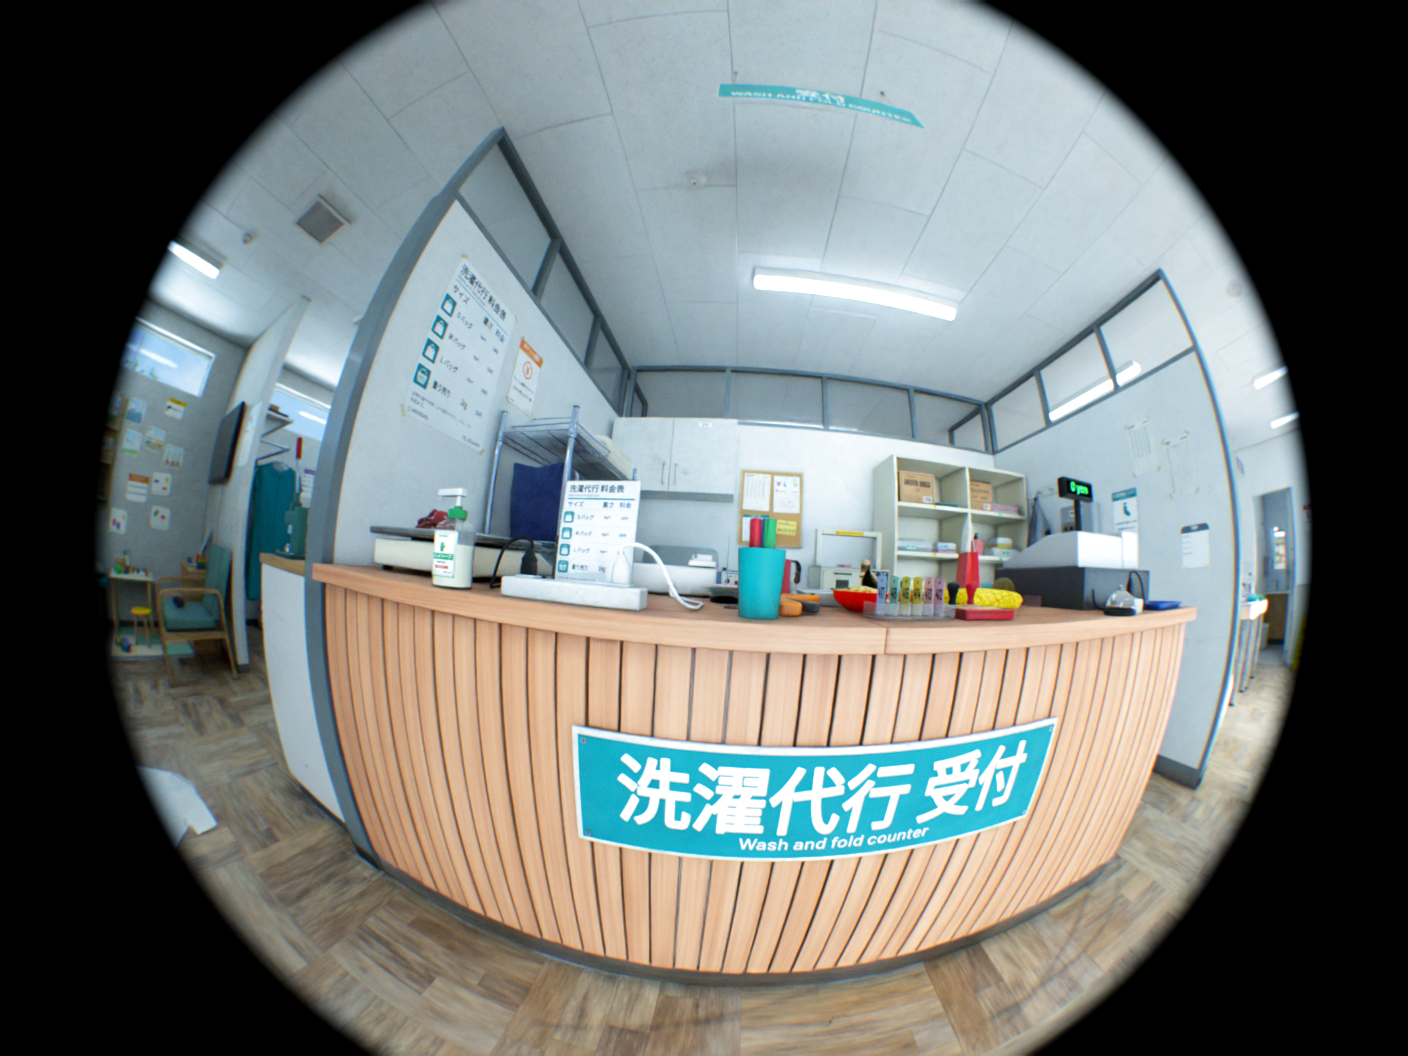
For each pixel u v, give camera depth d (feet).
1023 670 1.494
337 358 6.884
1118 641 1.392
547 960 1.460
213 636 2.520
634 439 8.305
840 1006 1.059
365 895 1.249
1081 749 1.363
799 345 8.136
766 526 1.698
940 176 2.720
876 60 1.198
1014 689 1.475
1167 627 1.311
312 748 1.917
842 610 2.221
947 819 1.412
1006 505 7.497
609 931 1.525
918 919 1.370
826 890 1.457
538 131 2.533
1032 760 1.385
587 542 2.135
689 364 9.512
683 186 3.872
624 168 3.463
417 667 1.734
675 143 3.043
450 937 1.322
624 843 1.545
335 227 2.640
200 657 2.455
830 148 2.849
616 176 3.606
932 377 8.356
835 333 7.397
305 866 1.040
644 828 1.546
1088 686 1.410
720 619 1.567
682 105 2.385
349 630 1.814
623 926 1.527
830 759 1.510
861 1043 0.616
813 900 1.460
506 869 1.599
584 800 1.579
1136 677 1.335
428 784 1.684
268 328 4.003
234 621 3.299
